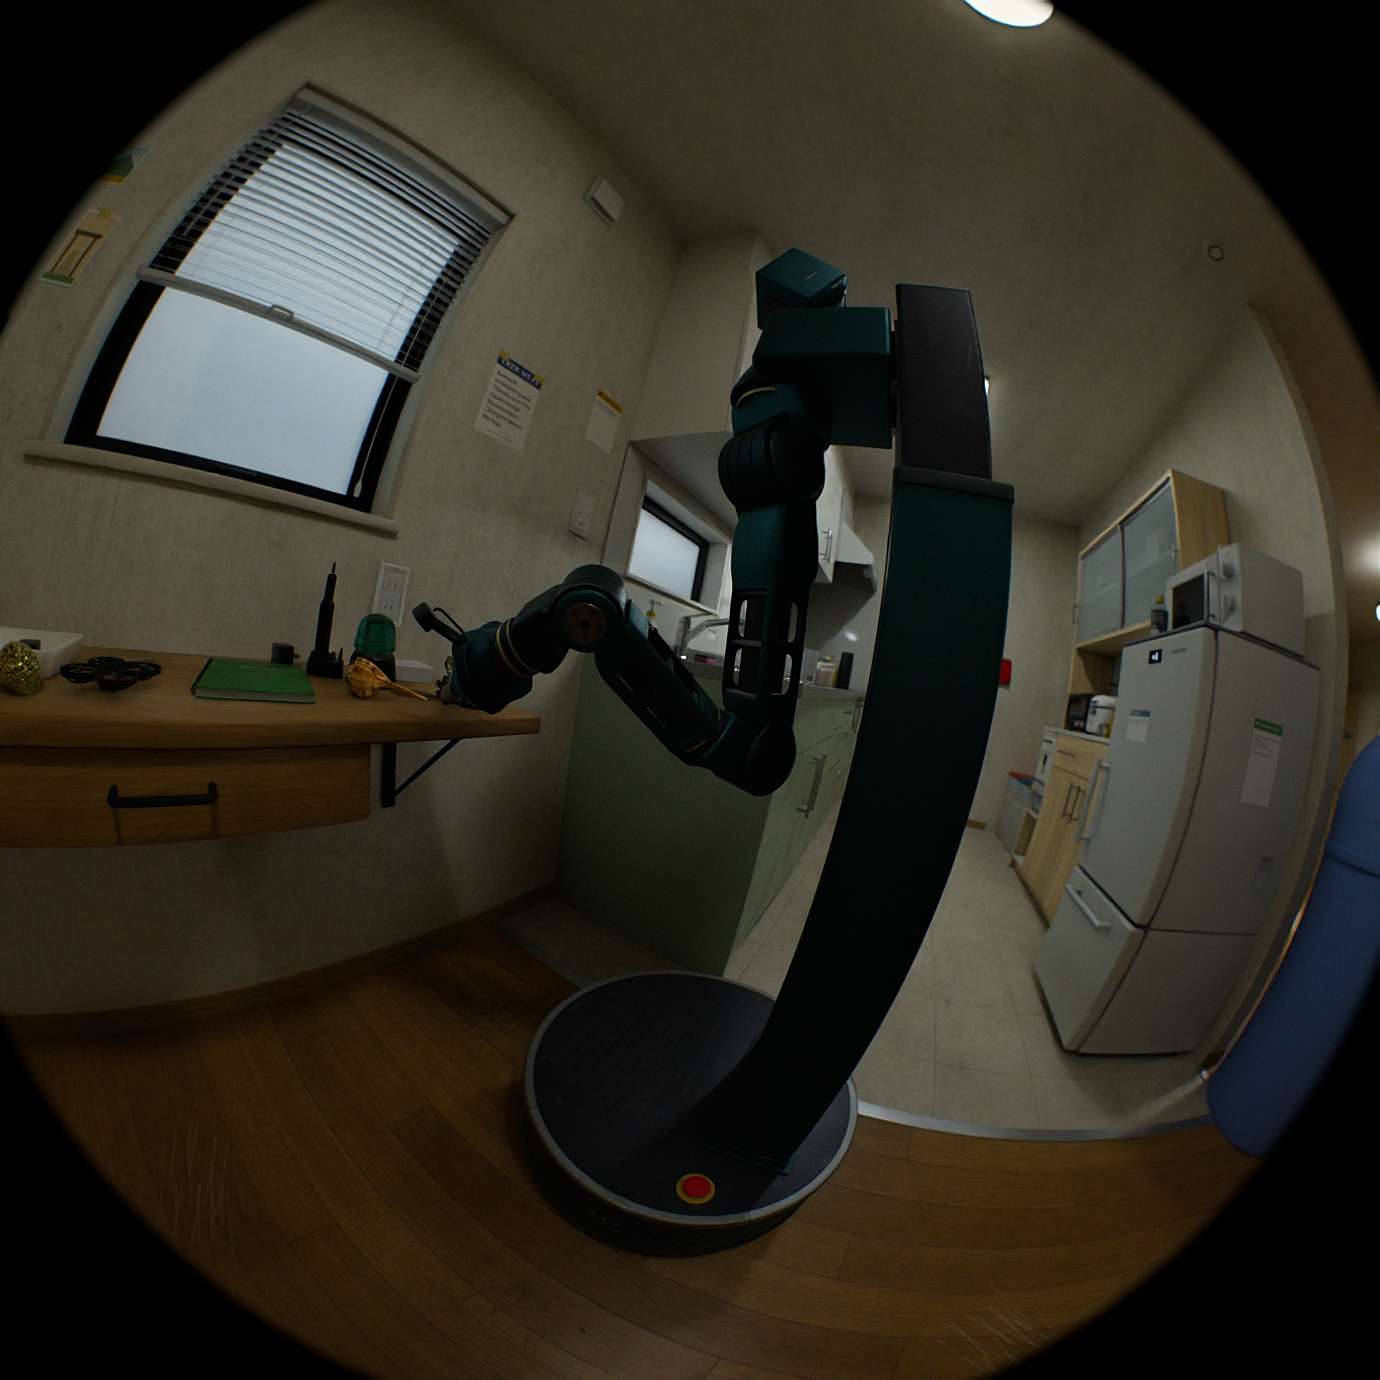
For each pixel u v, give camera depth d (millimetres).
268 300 355
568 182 674
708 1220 227
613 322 1028
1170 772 568
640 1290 172
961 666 288
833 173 688
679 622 1600
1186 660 557
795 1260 223
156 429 274
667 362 1180
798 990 328
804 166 690
